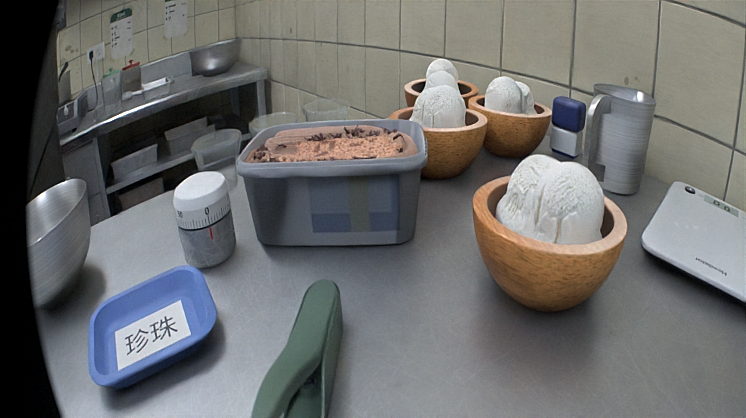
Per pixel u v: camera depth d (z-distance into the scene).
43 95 0.429
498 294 0.312
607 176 0.481
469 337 0.272
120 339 0.212
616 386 0.228
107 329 0.215
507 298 0.308
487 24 0.727
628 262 0.350
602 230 0.312
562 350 0.260
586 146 0.445
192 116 1.819
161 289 0.263
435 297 0.307
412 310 0.294
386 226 0.356
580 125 0.557
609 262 0.258
